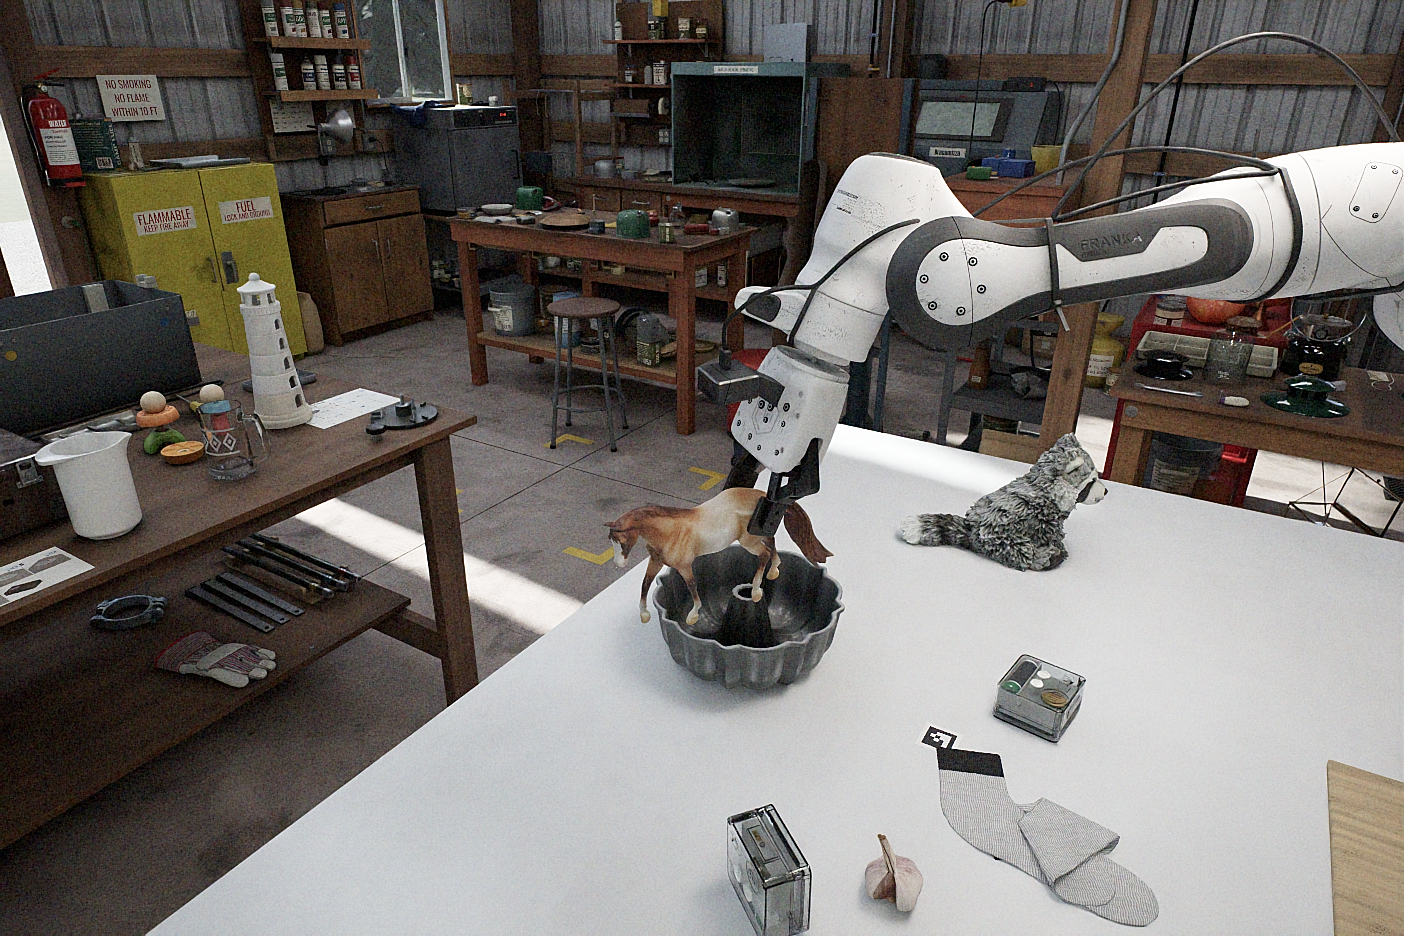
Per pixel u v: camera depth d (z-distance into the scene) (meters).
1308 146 4.601
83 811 2.105
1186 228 0.646
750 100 5.869
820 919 0.866
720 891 0.895
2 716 2.010
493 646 2.713
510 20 6.748
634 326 4.407
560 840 0.953
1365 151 0.659
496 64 6.668
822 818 0.983
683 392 4.194
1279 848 0.948
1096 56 4.922
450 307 6.508
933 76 5.226
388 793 1.013
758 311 0.809
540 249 4.301
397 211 5.697
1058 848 0.933
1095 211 2.439
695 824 0.974
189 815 2.096
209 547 1.714
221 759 2.265
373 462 1.871
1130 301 5.295
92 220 4.427
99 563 1.471
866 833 0.964
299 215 5.344
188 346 2.253
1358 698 1.176
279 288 5.068
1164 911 0.877
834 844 0.950
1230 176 0.652
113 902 1.878
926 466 1.853
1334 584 1.436
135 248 4.370
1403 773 1.051
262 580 2.531
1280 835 0.964
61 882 1.923
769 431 0.832
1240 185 0.664
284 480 1.769
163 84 4.784
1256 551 1.534
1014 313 0.674
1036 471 1.460
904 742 1.094
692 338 4.105
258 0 5.019
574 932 0.852
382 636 2.757
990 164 2.495
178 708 2.038
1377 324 0.768
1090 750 1.083
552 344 4.606
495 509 3.550
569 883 0.903
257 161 5.270
